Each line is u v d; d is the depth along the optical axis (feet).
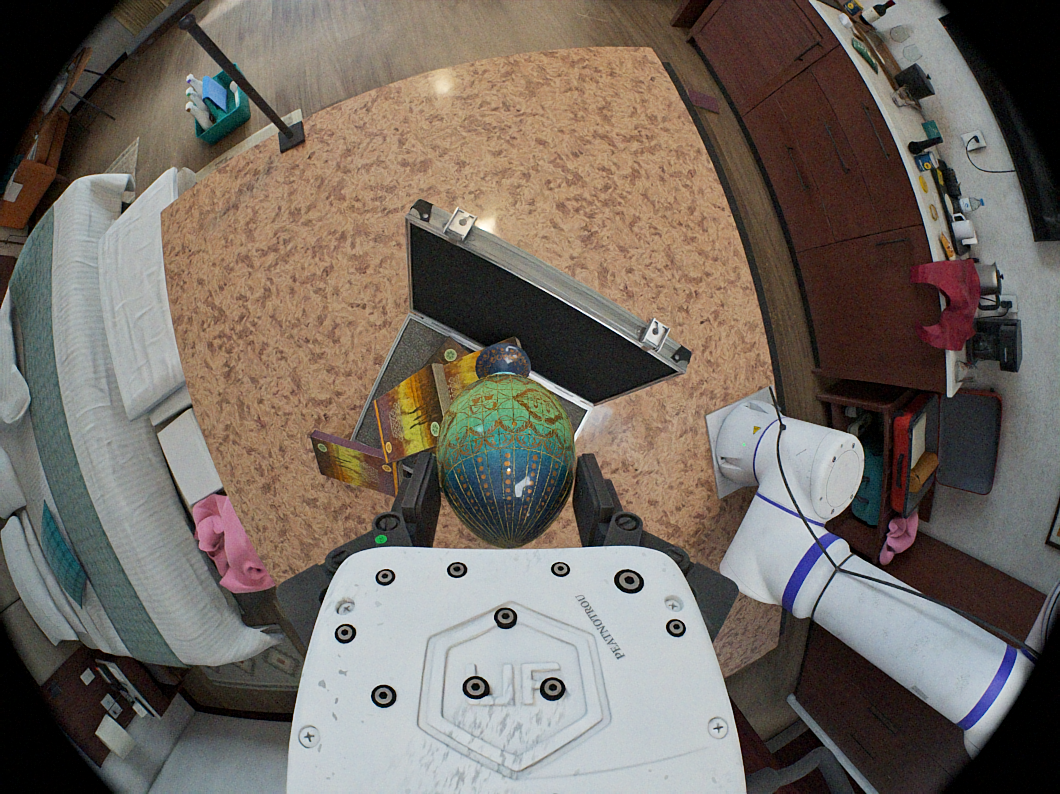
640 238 2.175
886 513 3.913
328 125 1.802
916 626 0.754
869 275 3.274
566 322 1.374
